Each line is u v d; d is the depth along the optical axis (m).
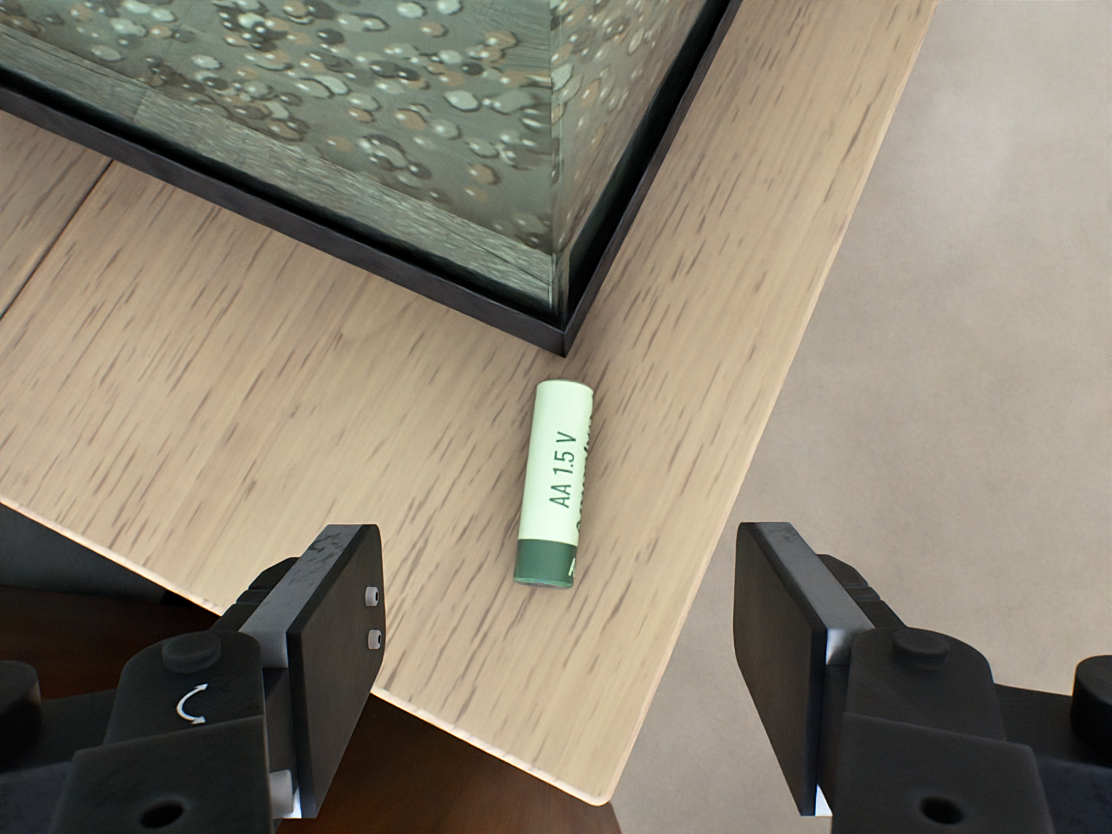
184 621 0.625
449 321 0.216
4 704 0.069
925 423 0.937
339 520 0.201
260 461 0.205
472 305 0.207
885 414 0.940
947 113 1.053
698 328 0.216
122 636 0.481
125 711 0.068
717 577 0.887
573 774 0.186
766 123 0.234
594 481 0.204
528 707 0.189
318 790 0.090
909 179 1.026
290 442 0.207
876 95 0.237
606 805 0.729
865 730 0.056
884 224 1.008
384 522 0.201
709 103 0.235
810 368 0.955
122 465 0.205
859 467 0.922
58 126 0.223
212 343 0.214
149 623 0.555
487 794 0.538
